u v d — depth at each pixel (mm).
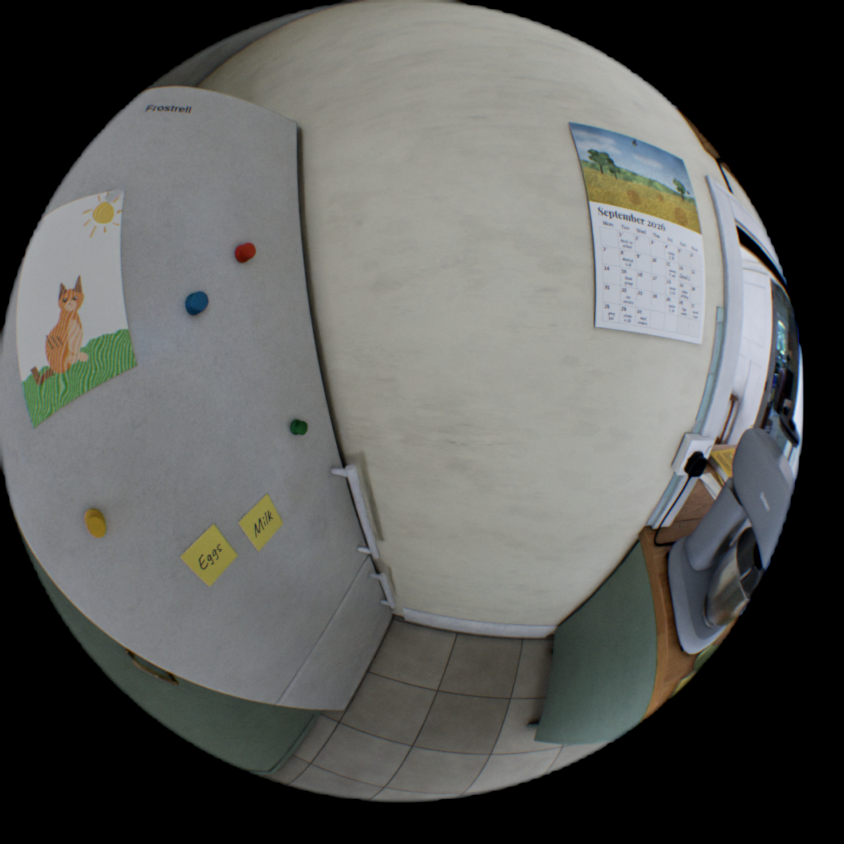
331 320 483
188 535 231
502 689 573
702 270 184
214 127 152
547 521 506
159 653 112
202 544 248
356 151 319
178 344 229
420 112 252
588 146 189
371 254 404
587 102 133
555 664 522
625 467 389
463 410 469
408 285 409
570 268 307
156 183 129
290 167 321
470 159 279
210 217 224
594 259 284
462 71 177
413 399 495
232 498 312
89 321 113
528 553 568
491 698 542
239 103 157
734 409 1027
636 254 243
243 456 337
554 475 456
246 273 309
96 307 118
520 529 541
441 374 455
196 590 219
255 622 303
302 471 467
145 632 113
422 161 302
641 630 230
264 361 370
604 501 434
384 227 376
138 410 184
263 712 250
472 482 529
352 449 604
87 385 121
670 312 250
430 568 728
